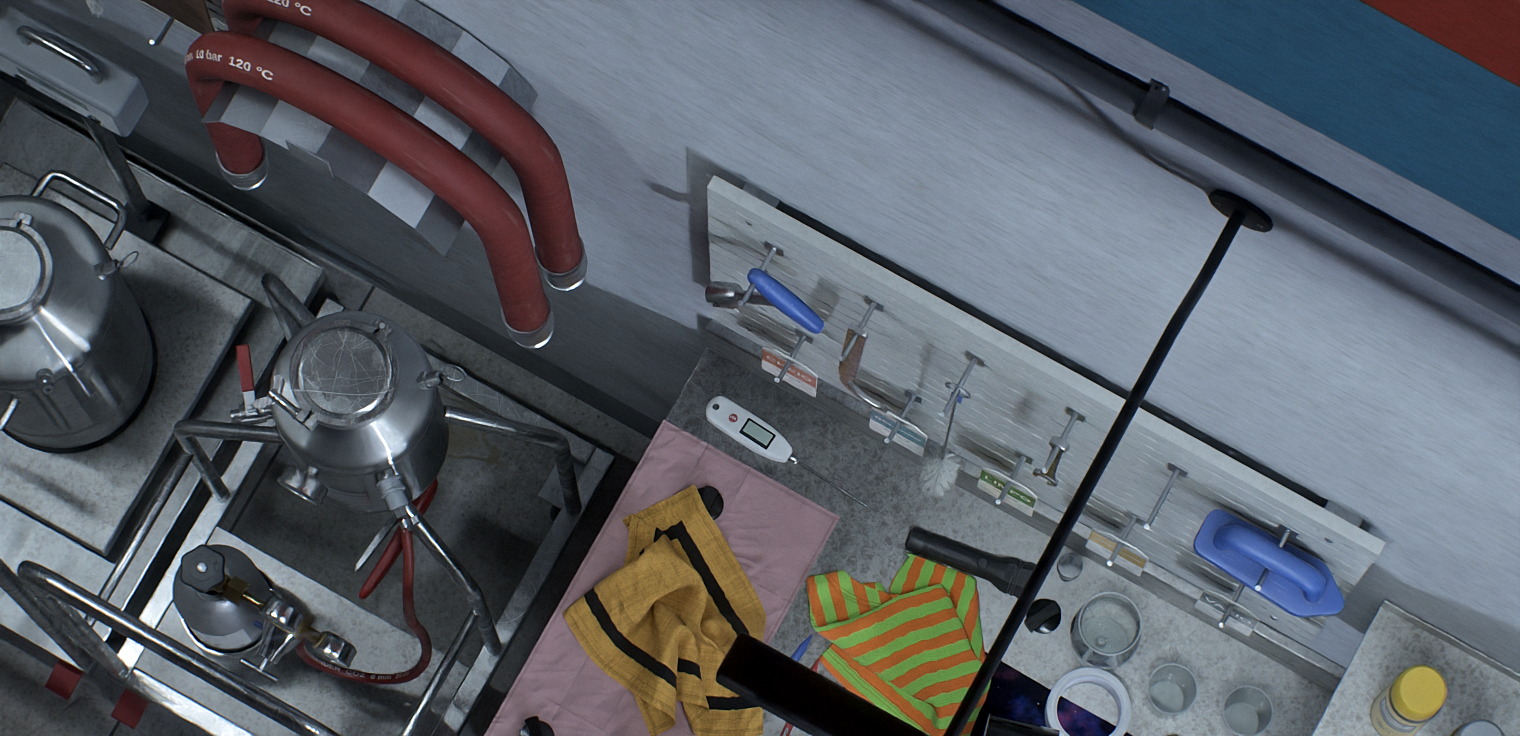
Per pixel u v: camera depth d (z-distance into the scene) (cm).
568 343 603.8
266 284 577.0
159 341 616.7
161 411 614.7
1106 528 514.9
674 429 546.5
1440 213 354.4
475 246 576.0
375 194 466.6
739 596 542.1
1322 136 352.4
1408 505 444.6
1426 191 351.2
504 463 637.3
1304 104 347.5
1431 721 487.2
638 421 630.2
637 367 593.4
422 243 593.3
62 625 588.0
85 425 600.4
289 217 628.0
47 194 621.0
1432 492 435.0
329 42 469.2
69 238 573.0
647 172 486.7
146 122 618.9
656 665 536.8
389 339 547.3
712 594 542.1
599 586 540.2
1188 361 438.4
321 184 592.8
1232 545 464.7
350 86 462.3
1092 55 364.7
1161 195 391.0
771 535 543.8
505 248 478.1
